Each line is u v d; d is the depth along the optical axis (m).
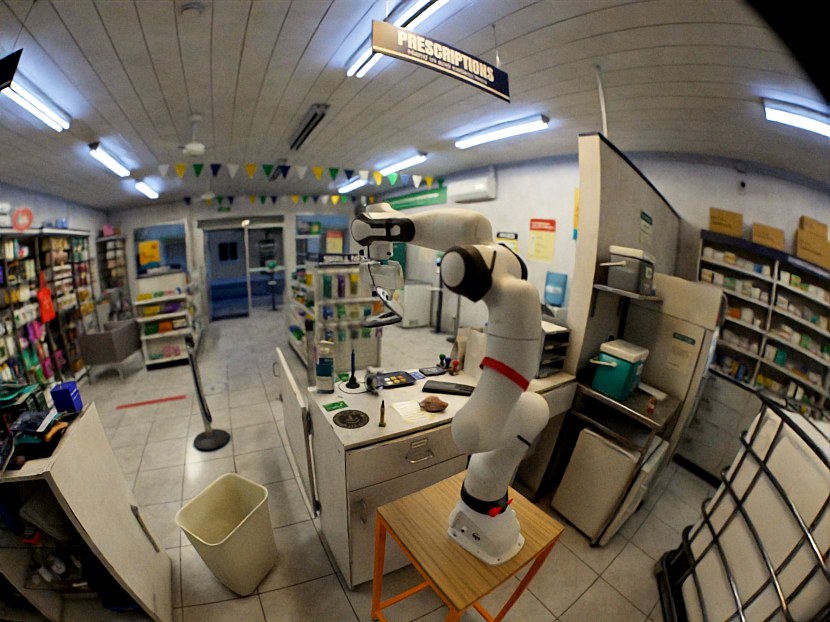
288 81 1.674
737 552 0.516
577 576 1.216
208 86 1.516
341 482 1.033
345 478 0.979
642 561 1.169
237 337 5.225
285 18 0.916
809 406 0.452
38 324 2.331
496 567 0.625
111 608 0.805
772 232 0.827
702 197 1.461
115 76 0.953
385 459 0.994
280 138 2.967
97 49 0.615
